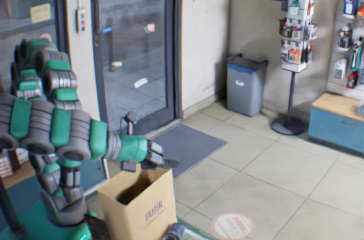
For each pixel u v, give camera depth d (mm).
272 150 3226
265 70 3782
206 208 2426
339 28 3335
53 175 1016
